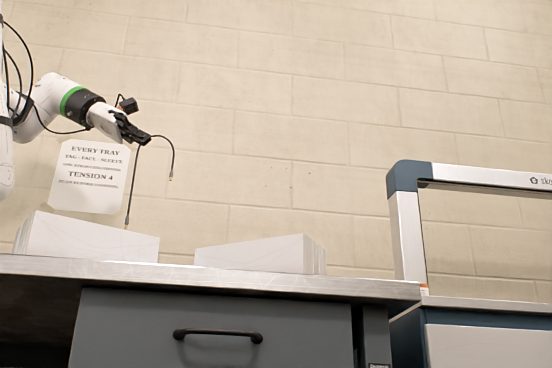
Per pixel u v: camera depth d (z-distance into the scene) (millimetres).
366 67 2332
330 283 1054
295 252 1147
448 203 2096
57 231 1093
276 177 2028
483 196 2135
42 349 1556
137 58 2166
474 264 1997
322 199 2017
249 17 2353
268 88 2202
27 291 1060
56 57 2108
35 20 2170
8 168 1154
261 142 2084
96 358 957
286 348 1016
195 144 2035
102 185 1904
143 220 1872
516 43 2541
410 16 2510
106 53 2153
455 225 2057
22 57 2084
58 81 1593
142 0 2301
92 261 1001
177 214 1901
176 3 2323
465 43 2488
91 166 1929
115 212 1868
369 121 2209
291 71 2259
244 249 1202
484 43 2508
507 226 2092
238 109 2135
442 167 1681
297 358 1011
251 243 1201
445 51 2447
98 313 991
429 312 1178
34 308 1178
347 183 2064
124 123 1522
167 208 1905
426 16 2526
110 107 1541
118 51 2167
